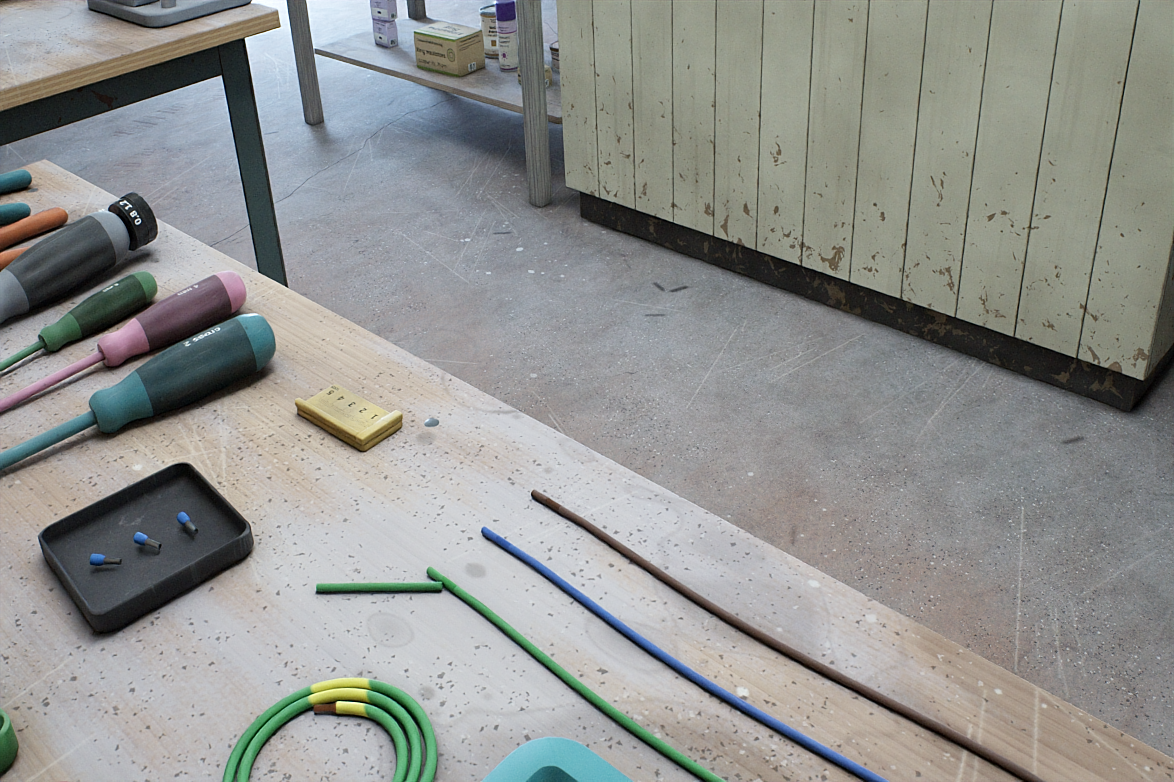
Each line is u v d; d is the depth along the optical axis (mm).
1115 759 406
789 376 2224
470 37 3265
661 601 488
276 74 4155
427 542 530
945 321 2258
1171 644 1583
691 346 2344
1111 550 1750
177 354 633
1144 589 1676
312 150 3458
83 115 1102
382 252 2817
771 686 444
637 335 2396
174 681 466
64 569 526
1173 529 1782
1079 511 1832
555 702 444
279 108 3820
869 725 425
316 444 604
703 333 2385
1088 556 1742
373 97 3856
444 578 503
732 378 2231
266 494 569
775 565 503
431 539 532
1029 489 1887
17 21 1219
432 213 3000
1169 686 1521
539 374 2287
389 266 2748
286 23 4772
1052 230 2000
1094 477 1903
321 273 2737
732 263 2606
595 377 2264
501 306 2542
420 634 480
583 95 2712
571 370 2292
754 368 2257
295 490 571
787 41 2252
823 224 2347
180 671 470
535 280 2639
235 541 520
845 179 2269
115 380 673
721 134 2454
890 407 2113
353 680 454
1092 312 2001
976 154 2051
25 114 1060
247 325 652
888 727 424
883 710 431
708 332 2387
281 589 509
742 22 2312
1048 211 1993
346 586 503
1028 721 422
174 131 3686
